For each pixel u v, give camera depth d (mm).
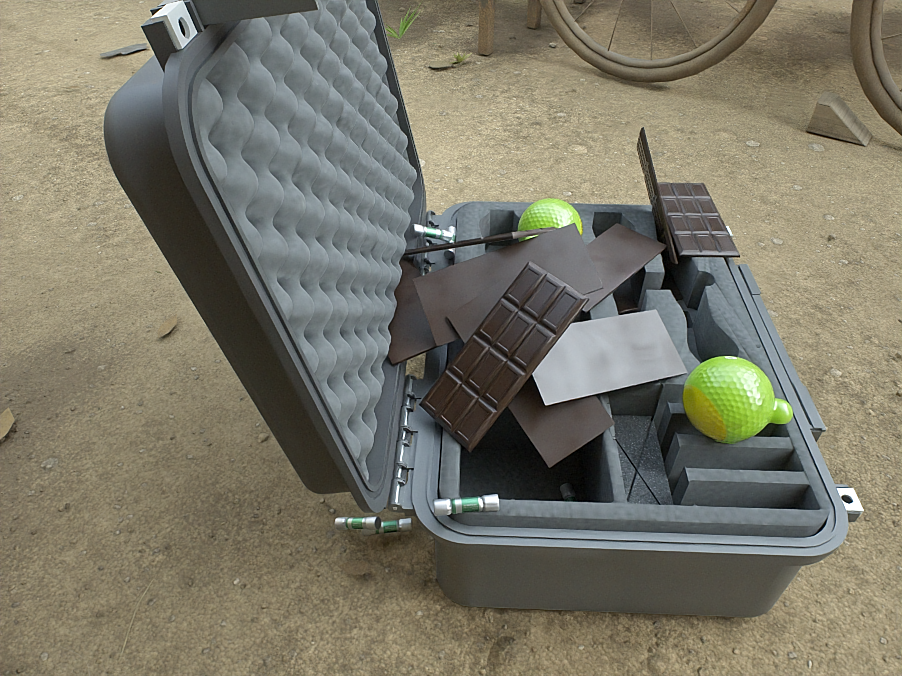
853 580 675
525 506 544
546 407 607
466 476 701
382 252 663
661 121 1453
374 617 647
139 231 1135
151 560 690
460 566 586
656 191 801
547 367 597
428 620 645
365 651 624
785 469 605
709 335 727
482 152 1347
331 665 614
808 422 626
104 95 1559
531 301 599
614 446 589
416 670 611
